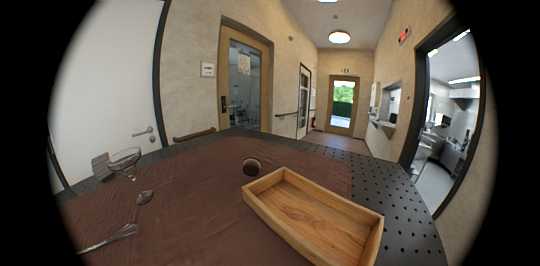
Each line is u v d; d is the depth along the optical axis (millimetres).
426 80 519
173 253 110
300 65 2377
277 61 1654
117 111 328
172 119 710
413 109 764
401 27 554
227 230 193
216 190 306
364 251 117
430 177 1096
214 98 993
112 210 103
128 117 409
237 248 158
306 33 2360
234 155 525
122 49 210
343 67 3127
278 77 1786
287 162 480
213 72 891
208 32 689
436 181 914
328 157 524
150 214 167
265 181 303
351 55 2806
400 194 235
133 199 180
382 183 308
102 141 251
